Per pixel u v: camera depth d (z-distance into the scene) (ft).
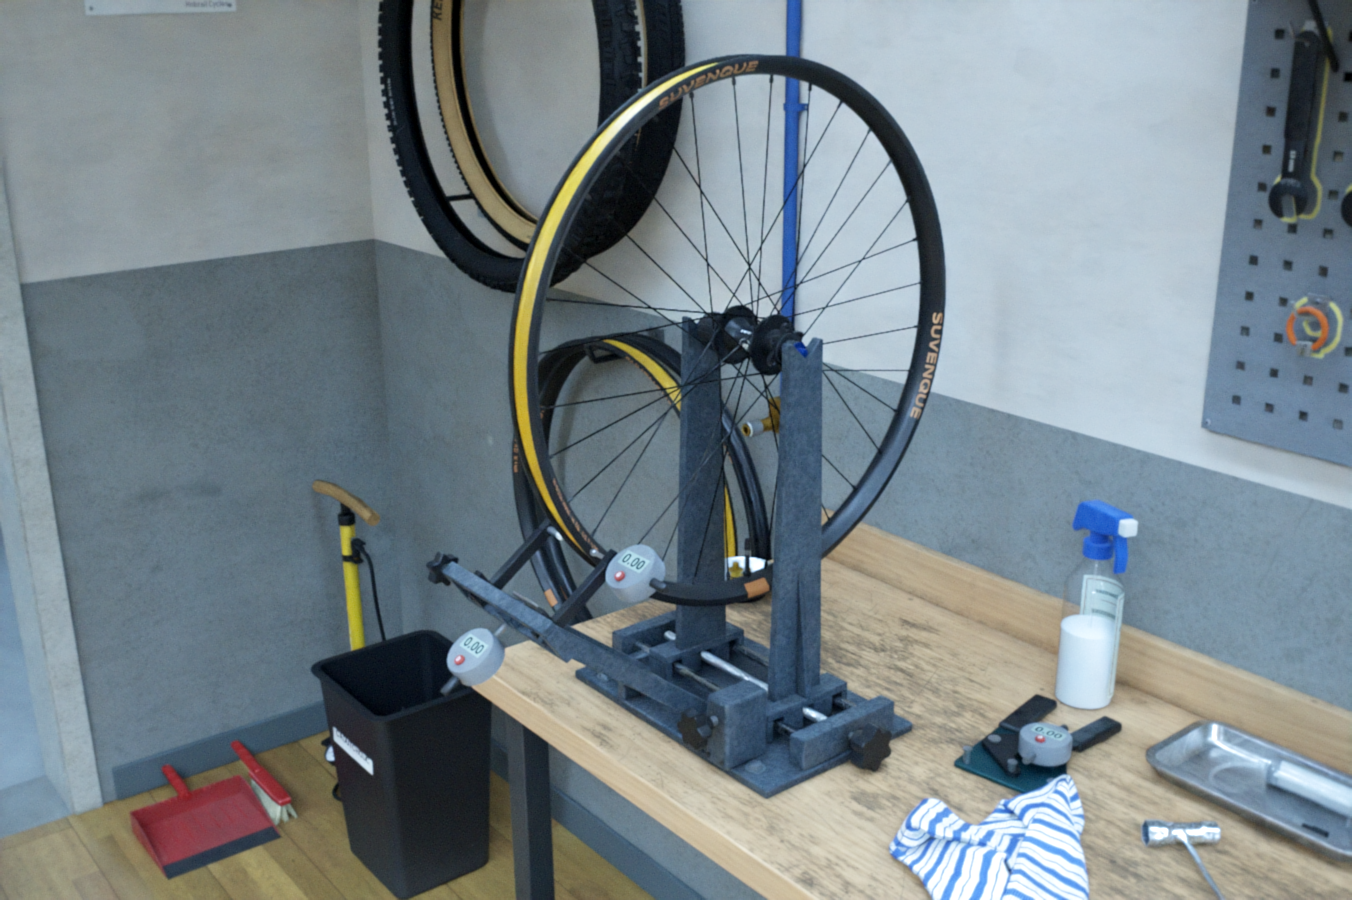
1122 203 5.062
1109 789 4.703
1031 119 5.303
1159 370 5.083
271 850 9.172
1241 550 4.962
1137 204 5.013
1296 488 4.743
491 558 9.527
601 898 8.674
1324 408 4.549
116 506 9.245
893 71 5.801
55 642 9.165
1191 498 5.084
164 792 9.848
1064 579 5.633
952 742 5.017
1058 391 5.467
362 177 9.780
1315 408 4.575
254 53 9.072
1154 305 5.044
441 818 8.632
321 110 9.464
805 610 4.950
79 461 9.013
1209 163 4.754
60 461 8.935
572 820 9.298
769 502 7.032
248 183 9.269
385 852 8.590
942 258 5.320
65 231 8.601
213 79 8.946
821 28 6.076
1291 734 4.873
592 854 9.127
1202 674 5.121
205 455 9.556
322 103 9.456
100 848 9.181
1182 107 4.790
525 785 5.740
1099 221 5.156
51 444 8.871
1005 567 5.872
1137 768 4.829
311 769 10.151
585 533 4.568
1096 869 4.268
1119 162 5.036
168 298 9.121
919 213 5.231
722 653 5.532
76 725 9.397
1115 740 5.015
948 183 5.692
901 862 4.320
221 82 8.984
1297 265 4.523
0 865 8.985
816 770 4.794
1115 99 4.994
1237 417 4.811
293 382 9.838
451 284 9.189
